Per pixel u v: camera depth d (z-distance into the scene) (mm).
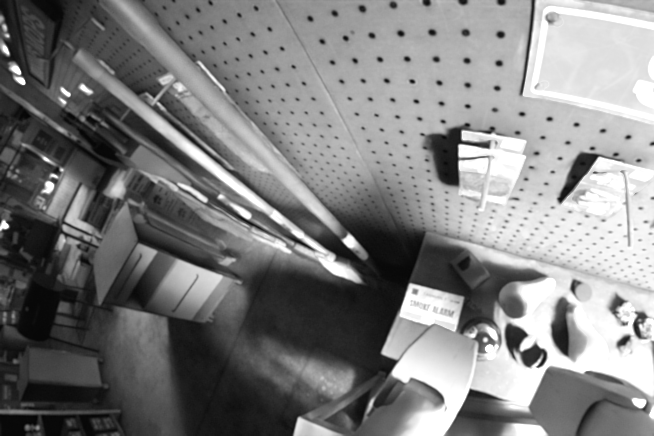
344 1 168
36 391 1315
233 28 232
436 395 222
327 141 387
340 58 228
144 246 1128
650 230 196
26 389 1231
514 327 402
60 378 1532
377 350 1282
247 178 769
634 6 70
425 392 226
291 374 1392
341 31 197
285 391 1356
